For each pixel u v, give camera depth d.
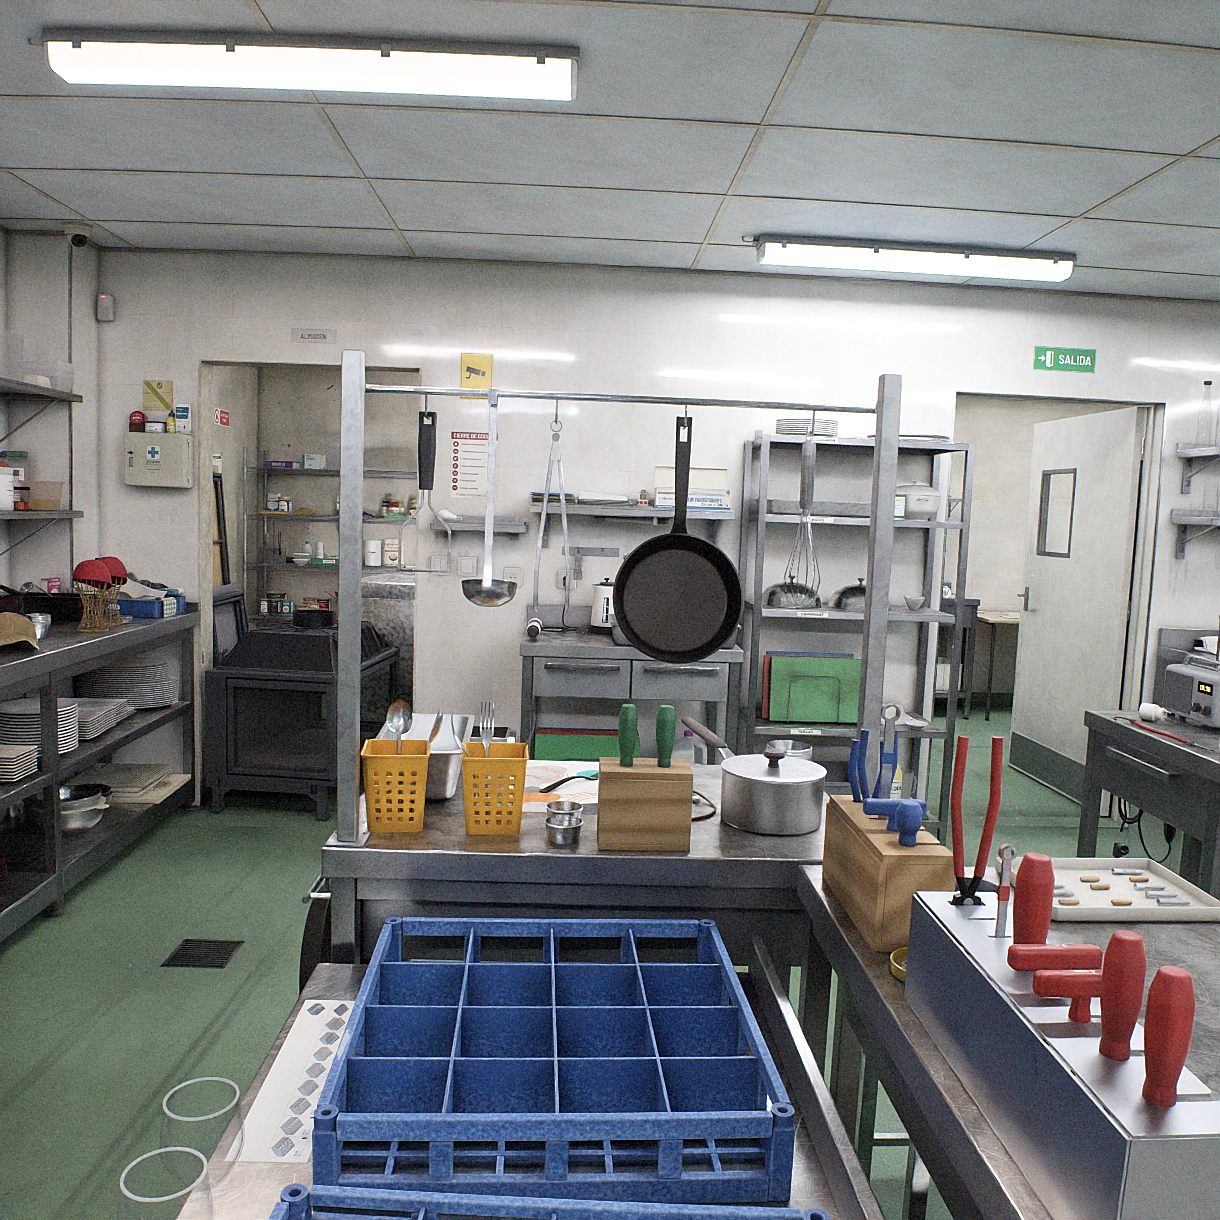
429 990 1.344
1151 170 2.865
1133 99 2.391
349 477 1.485
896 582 4.532
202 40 2.225
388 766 1.590
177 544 4.396
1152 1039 0.687
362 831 1.604
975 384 4.453
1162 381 4.482
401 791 1.690
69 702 3.444
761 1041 1.152
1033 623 5.596
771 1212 0.868
